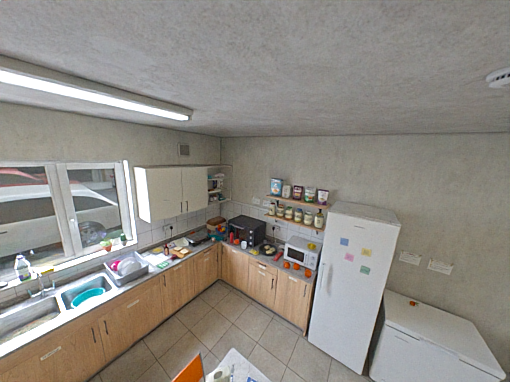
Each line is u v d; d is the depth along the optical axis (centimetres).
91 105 131.4
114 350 181.9
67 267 181.8
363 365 180.2
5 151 139.3
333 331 193.0
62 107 144.3
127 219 230.1
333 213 172.4
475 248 164.7
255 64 58.6
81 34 47.8
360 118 126.0
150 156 231.6
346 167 216.5
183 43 49.3
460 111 97.2
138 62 61.6
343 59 52.9
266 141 275.8
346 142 212.0
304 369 191.3
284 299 234.4
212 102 106.1
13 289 154.0
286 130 204.0
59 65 67.4
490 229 157.5
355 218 161.7
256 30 42.6
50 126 156.4
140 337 211.0
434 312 176.6
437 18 36.2
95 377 175.3
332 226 175.0
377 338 180.8
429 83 65.5
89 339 161.6
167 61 59.8
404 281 201.1
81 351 158.0
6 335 144.9
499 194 151.3
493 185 152.4
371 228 155.5
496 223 154.9
